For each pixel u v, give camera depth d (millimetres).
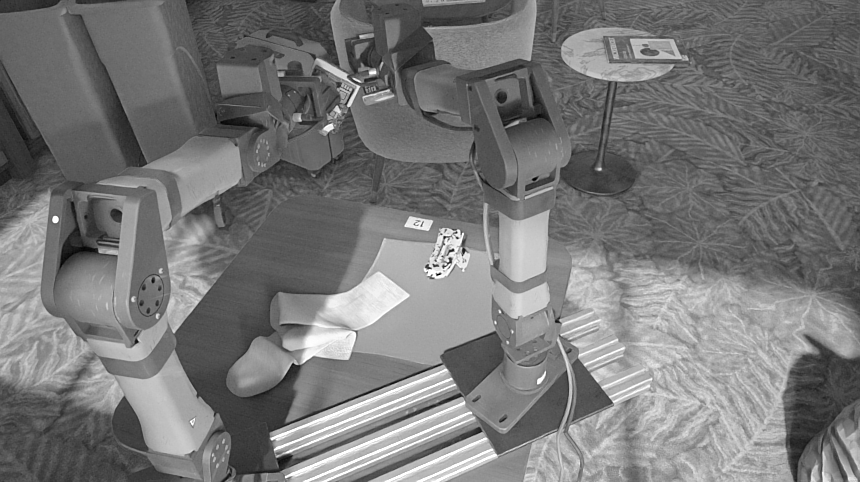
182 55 2165
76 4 1875
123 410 961
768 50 3402
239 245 2362
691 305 2057
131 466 1700
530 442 858
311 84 866
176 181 609
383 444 869
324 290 1137
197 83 2338
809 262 2185
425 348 1028
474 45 1964
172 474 758
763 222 2351
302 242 1237
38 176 2755
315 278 1161
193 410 687
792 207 2409
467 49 1969
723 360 1889
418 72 846
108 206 572
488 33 1956
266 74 770
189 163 643
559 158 701
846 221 2338
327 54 2415
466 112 711
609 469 1643
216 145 694
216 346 1048
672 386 1827
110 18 1912
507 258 783
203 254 2332
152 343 596
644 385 936
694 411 1762
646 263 2210
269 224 1283
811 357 1885
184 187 626
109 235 585
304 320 1058
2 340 2053
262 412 949
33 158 2866
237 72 757
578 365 949
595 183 2531
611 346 987
